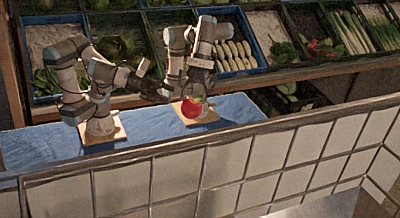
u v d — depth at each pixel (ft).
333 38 10.486
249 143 2.605
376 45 10.887
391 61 10.817
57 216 2.233
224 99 6.454
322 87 12.154
